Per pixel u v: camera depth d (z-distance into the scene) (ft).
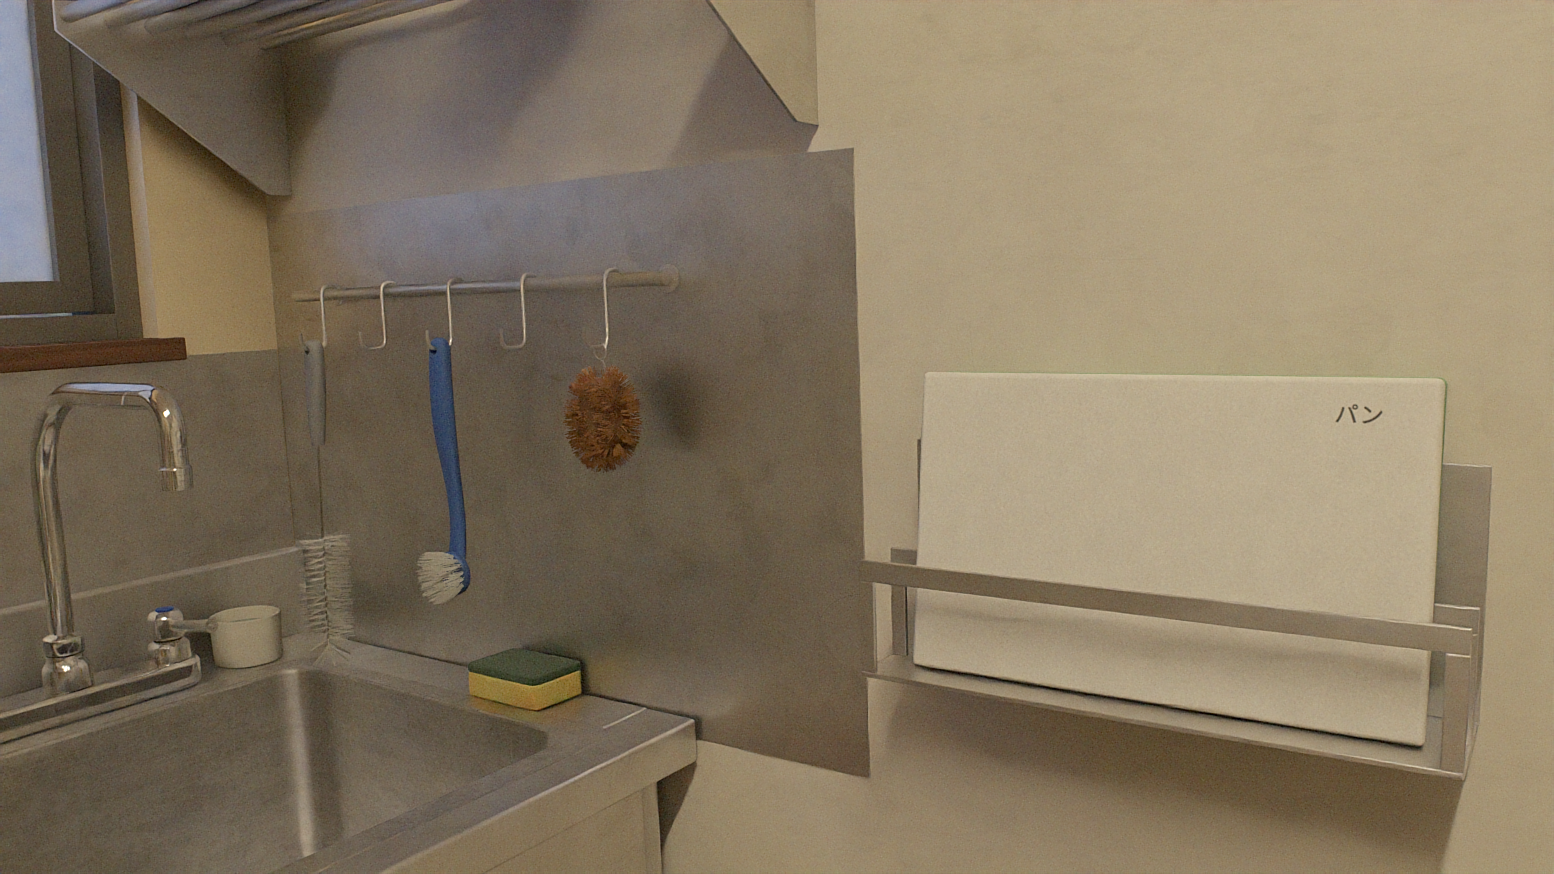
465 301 3.863
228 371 4.345
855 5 2.927
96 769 3.567
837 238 3.035
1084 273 2.685
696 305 3.322
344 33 4.056
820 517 3.174
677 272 3.333
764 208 3.150
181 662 3.898
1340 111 2.341
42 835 3.442
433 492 4.078
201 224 4.239
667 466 3.458
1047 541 2.618
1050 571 2.615
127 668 3.835
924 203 2.890
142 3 3.604
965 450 2.730
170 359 4.105
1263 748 2.588
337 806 4.116
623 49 3.363
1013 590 2.550
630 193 3.407
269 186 4.259
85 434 3.936
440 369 3.647
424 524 4.129
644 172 3.368
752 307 3.214
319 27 3.975
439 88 3.817
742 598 3.361
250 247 4.399
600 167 3.468
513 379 3.780
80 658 3.653
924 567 2.671
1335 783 2.510
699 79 3.226
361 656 4.231
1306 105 2.375
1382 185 2.316
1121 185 2.611
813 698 3.264
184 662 3.903
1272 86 2.407
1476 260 2.239
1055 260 2.720
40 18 3.980
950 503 2.753
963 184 2.825
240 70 4.143
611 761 3.210
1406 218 2.299
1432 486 2.185
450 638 4.127
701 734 3.516
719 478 3.354
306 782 4.135
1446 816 2.391
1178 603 2.348
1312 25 2.349
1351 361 2.389
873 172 2.959
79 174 4.115
